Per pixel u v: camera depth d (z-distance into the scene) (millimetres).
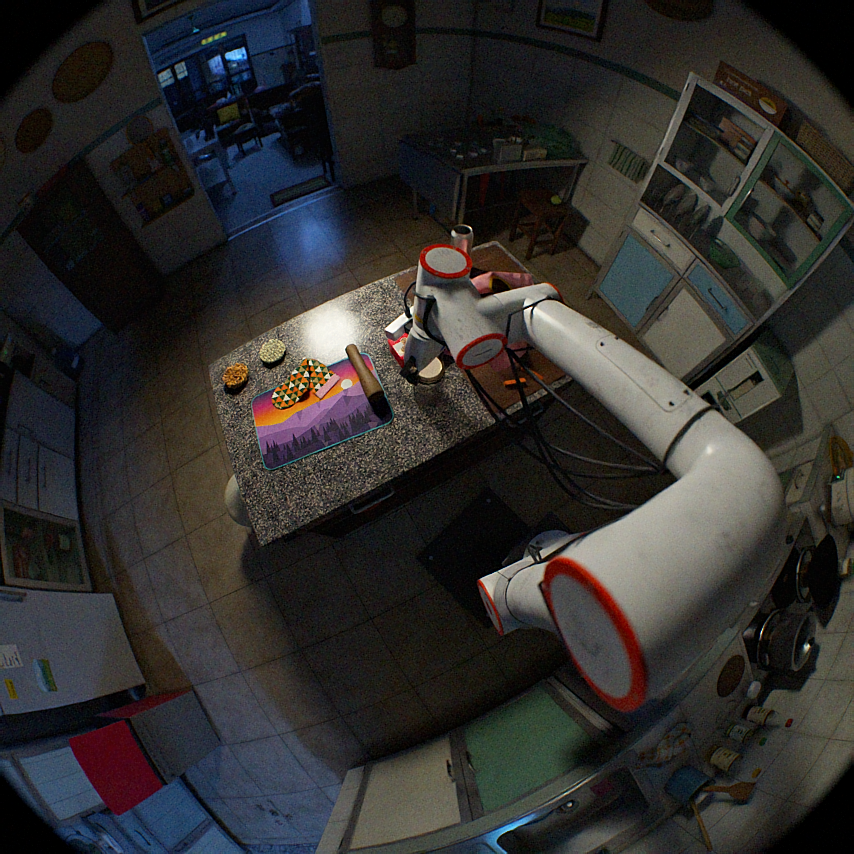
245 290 2073
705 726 472
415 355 618
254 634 1318
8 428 887
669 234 1167
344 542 1495
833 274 530
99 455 1631
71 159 725
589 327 343
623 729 593
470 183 2560
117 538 1441
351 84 1561
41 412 1250
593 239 2051
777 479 147
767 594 635
